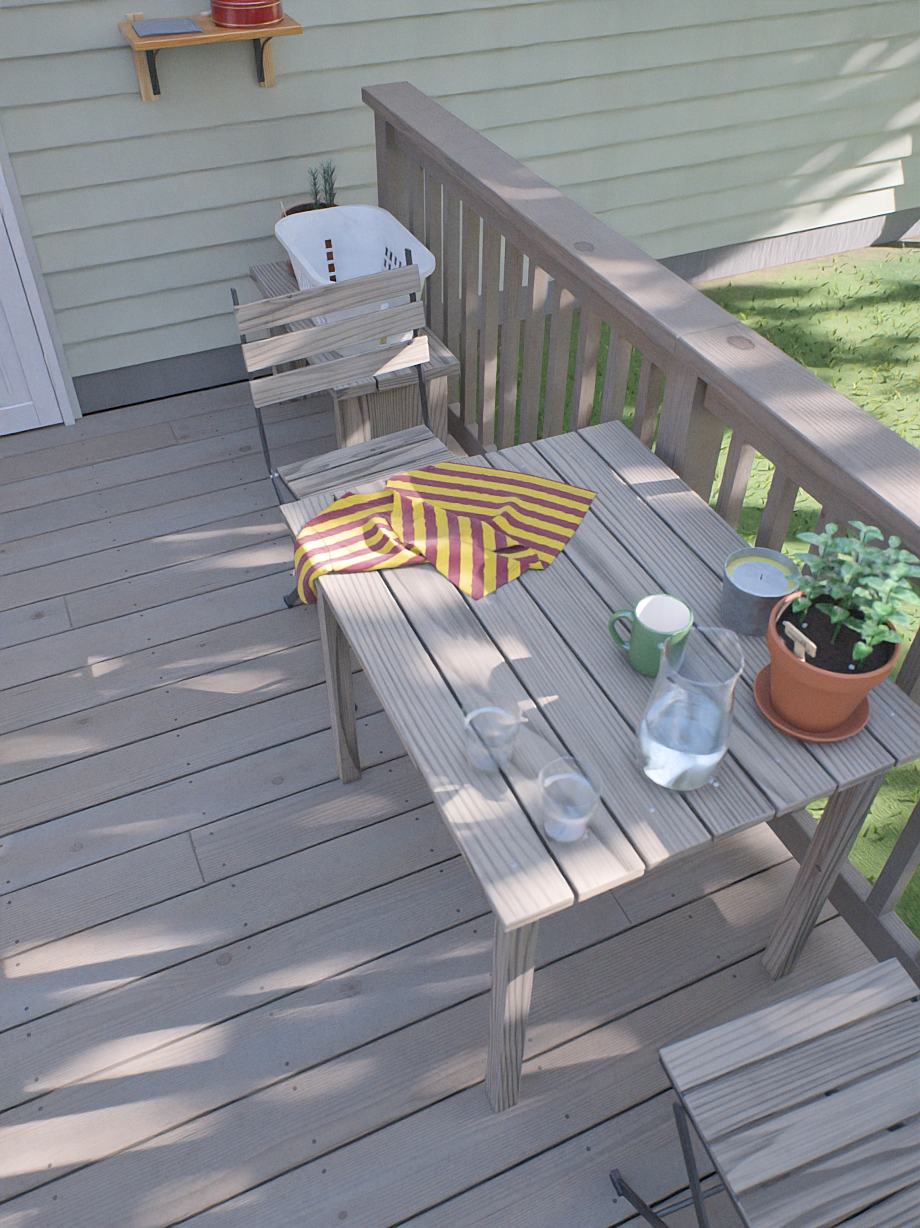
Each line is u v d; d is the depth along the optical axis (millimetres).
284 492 3038
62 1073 1781
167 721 2376
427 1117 1731
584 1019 1858
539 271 2326
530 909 1219
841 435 1563
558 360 2355
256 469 3124
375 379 2669
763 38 3529
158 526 2914
